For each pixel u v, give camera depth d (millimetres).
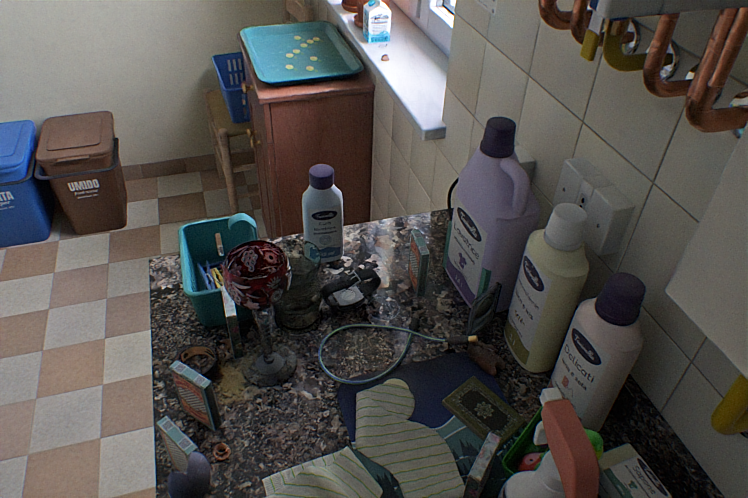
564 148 840
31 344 1980
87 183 2266
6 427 1738
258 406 783
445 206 1321
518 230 813
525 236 826
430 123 1244
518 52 912
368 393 800
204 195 2659
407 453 731
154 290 942
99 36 2301
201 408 733
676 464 695
